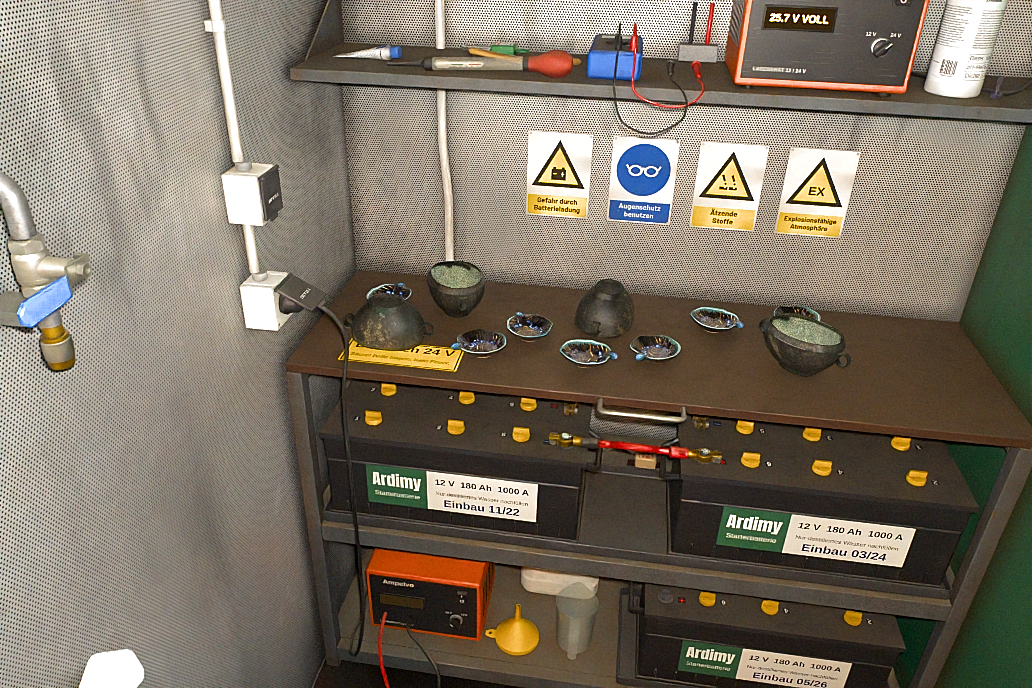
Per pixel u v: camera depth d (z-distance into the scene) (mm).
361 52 1405
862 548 1464
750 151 1540
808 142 1515
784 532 1474
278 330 1412
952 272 1594
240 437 1303
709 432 1554
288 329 1456
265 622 1479
